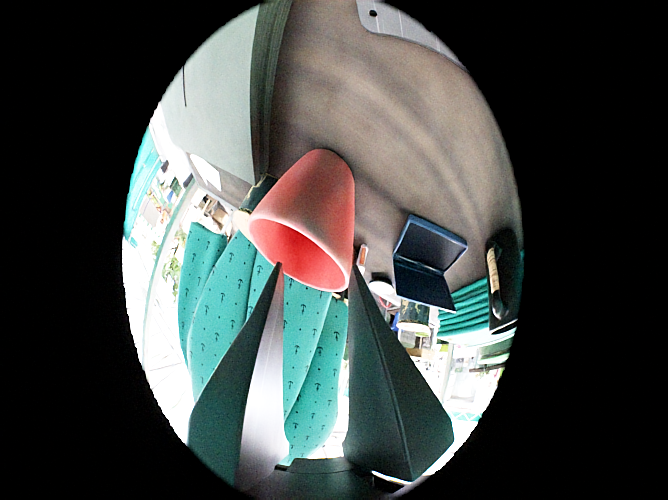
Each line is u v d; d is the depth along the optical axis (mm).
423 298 151
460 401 2316
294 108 107
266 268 331
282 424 51
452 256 146
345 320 398
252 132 100
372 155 120
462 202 94
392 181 131
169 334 1128
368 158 125
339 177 118
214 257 299
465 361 3293
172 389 510
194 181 285
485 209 72
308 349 327
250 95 68
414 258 194
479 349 314
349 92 82
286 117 116
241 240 326
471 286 160
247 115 83
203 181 272
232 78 53
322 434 278
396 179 127
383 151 112
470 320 141
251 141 105
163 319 1167
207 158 136
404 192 133
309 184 97
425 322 245
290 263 174
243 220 180
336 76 74
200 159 199
